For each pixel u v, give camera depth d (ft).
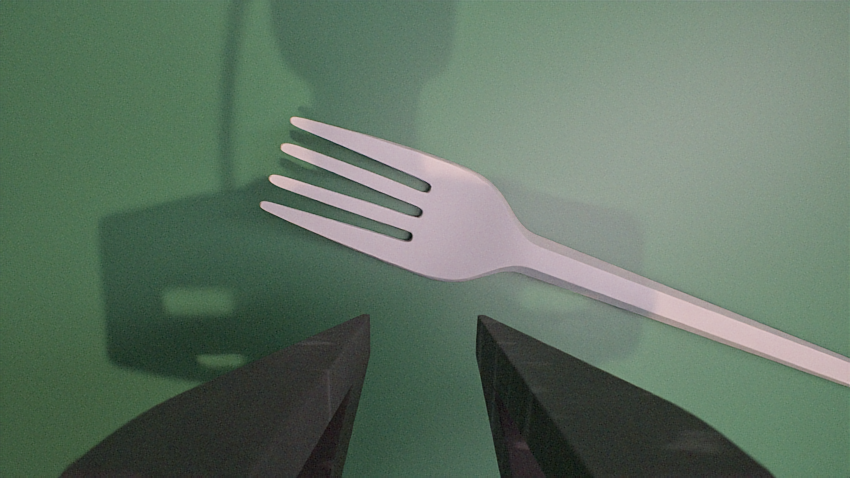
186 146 0.647
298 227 0.661
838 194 0.700
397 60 0.655
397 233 0.669
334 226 0.627
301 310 0.668
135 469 0.234
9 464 0.660
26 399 0.656
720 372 0.706
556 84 0.668
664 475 0.237
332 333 0.415
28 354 0.653
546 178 0.676
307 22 0.646
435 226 0.656
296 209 0.611
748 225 0.695
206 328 0.663
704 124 0.683
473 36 0.659
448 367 0.684
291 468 0.289
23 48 0.629
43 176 0.640
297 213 0.607
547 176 0.675
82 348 0.656
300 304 0.668
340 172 0.618
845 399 0.719
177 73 0.641
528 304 0.685
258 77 0.647
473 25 0.658
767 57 0.682
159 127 0.644
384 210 0.642
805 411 0.717
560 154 0.675
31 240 0.644
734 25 0.677
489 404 0.433
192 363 0.665
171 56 0.639
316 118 0.654
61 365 0.656
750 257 0.698
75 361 0.656
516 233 0.636
